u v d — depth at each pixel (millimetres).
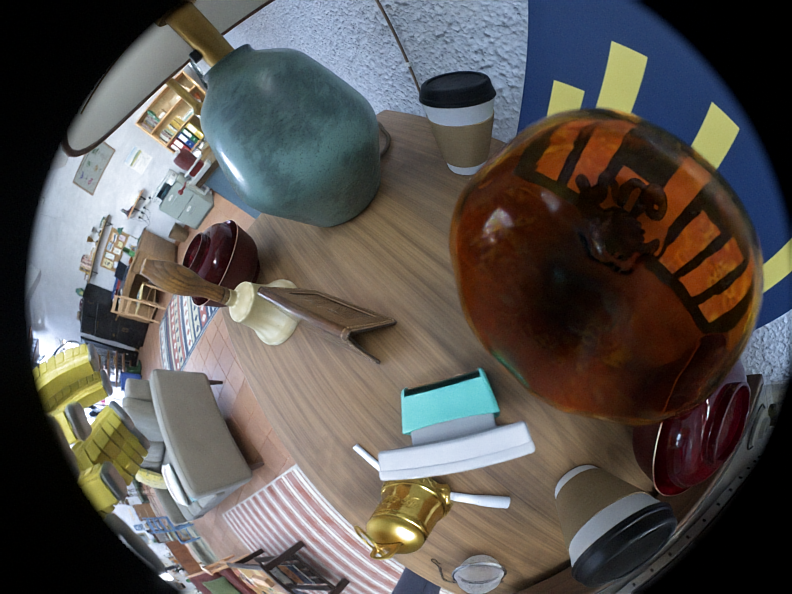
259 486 946
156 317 2125
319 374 197
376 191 229
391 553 69
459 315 179
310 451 177
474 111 129
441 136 166
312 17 127
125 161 860
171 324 1796
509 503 113
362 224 232
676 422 54
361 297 207
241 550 752
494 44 106
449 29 109
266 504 890
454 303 183
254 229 298
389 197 234
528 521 108
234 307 174
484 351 166
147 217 1677
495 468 135
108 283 1413
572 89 86
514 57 110
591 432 121
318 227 251
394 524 89
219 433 869
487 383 136
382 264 211
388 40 157
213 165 493
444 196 215
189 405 823
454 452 99
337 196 179
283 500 879
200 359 1410
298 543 716
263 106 88
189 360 1475
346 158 147
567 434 128
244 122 91
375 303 202
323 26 150
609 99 70
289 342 217
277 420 196
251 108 85
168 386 765
